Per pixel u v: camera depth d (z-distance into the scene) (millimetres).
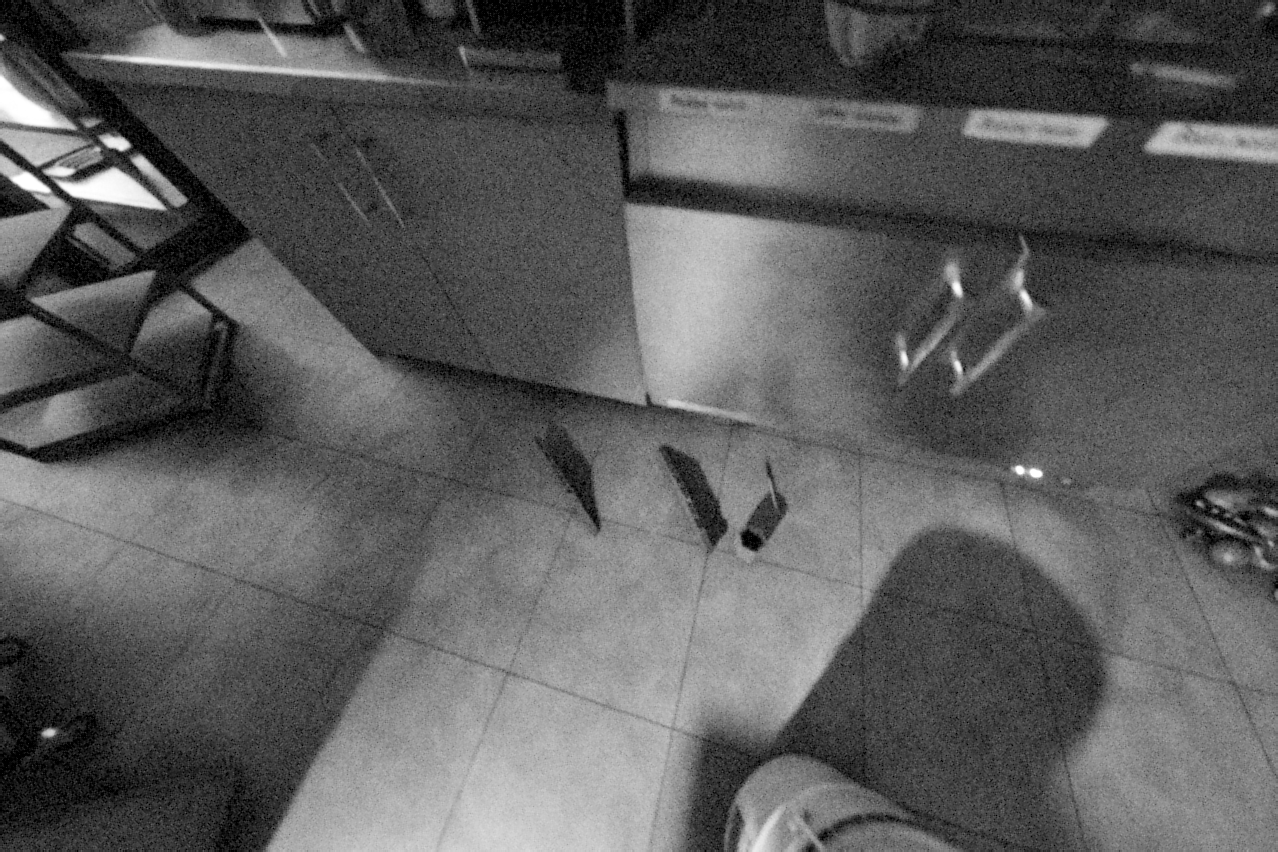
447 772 787
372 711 845
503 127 602
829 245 589
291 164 767
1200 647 879
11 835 513
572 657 894
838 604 943
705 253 655
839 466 1147
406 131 649
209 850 713
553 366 1123
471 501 1110
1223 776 760
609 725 824
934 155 504
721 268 671
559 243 757
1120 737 796
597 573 994
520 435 1230
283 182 811
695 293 730
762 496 1100
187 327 1447
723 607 945
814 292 662
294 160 757
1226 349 564
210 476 1172
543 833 736
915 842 447
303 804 765
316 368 1406
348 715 842
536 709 841
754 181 586
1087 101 418
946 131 440
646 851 720
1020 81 455
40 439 1182
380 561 1022
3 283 945
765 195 599
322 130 688
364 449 1213
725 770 780
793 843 479
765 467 1150
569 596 966
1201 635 892
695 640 907
